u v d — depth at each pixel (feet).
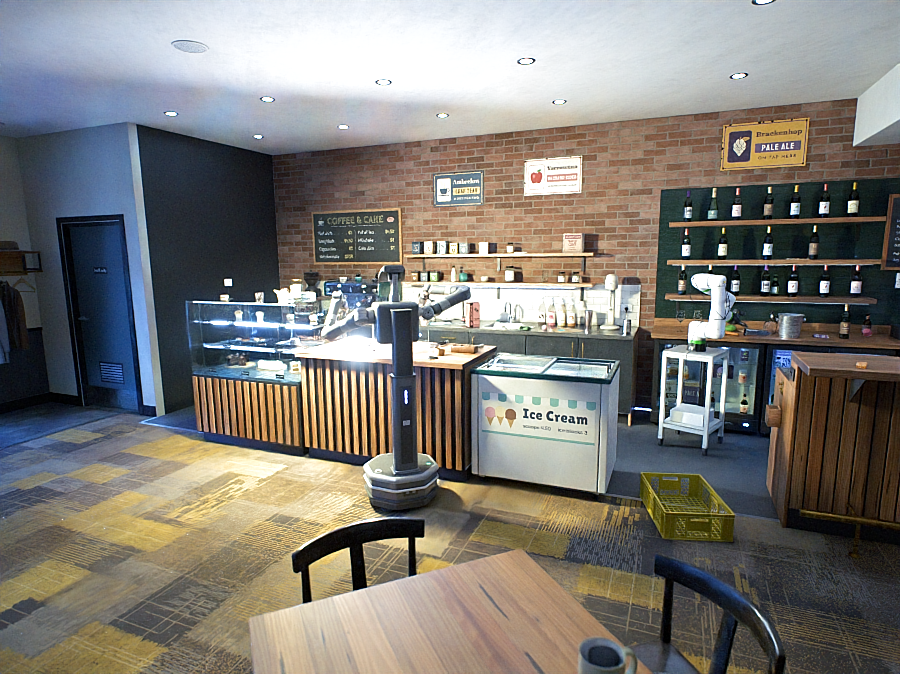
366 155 22.068
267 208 23.711
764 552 10.190
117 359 19.751
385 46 11.388
